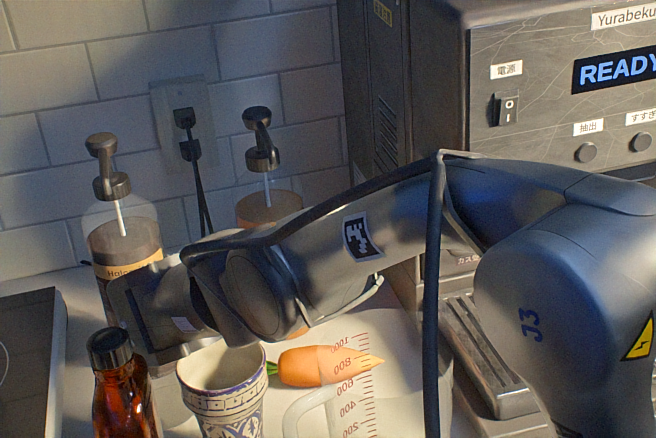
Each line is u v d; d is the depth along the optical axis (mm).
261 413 759
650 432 342
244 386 710
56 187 1065
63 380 894
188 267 546
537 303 316
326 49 1070
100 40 995
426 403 340
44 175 1054
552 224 326
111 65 1012
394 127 850
